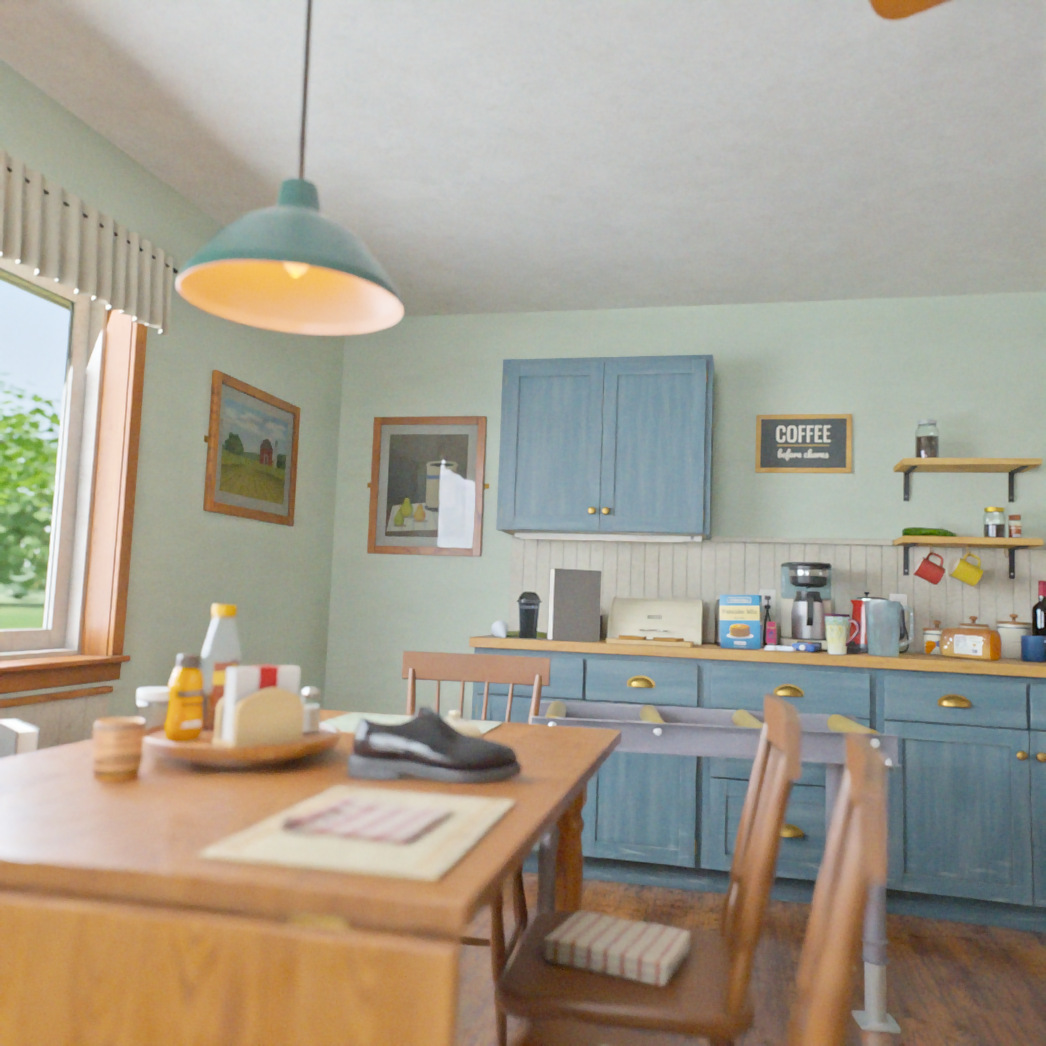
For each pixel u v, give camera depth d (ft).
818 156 9.084
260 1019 3.078
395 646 14.203
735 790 11.074
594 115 8.457
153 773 5.053
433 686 14.009
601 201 10.237
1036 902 10.282
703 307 13.639
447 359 14.455
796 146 8.902
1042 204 10.015
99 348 9.679
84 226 8.705
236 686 5.250
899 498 12.790
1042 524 12.371
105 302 8.916
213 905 3.271
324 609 14.326
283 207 5.028
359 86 8.139
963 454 12.664
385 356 14.693
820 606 11.976
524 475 12.942
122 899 3.411
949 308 12.882
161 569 10.257
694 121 8.503
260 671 5.369
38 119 8.431
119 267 9.140
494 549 13.999
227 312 5.613
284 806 4.374
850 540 12.810
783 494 13.135
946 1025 8.026
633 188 9.893
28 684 8.337
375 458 14.490
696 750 8.286
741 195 9.977
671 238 11.194
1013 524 12.097
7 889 3.518
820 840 10.840
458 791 4.834
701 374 12.499
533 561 13.814
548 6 6.962
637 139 8.860
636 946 5.116
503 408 13.146
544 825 4.368
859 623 11.961
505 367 13.196
